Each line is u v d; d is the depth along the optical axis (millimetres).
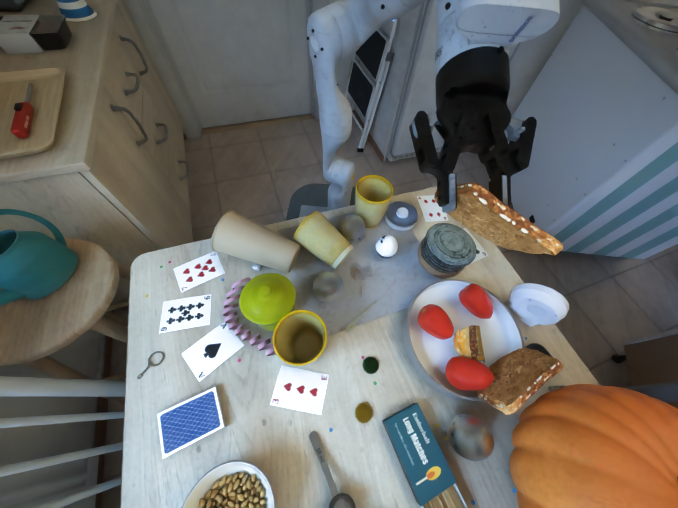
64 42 819
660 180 1030
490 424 448
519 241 290
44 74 737
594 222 1264
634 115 978
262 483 367
